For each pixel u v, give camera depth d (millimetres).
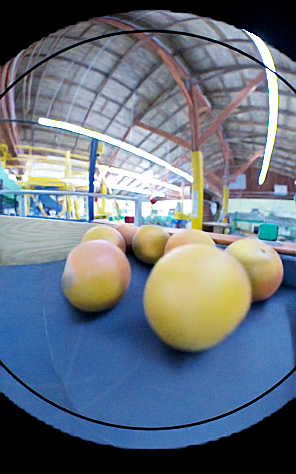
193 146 2238
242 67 929
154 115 3467
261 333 86
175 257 96
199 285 69
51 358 61
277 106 1555
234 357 70
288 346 53
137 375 64
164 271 91
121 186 8645
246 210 7059
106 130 3521
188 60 1394
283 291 145
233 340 89
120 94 2429
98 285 112
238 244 161
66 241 313
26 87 1017
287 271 153
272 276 110
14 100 760
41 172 4565
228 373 55
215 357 75
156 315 78
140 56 1338
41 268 234
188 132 4528
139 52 1216
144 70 1776
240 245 156
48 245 276
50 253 281
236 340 88
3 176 959
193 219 2467
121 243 267
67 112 2453
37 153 3201
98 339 98
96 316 131
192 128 2166
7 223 193
